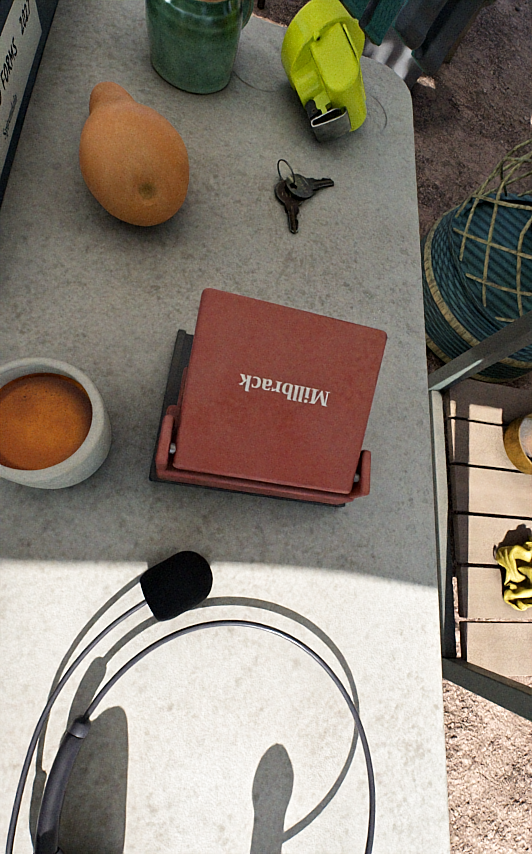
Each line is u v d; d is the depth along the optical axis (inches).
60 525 8.85
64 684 7.69
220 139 12.66
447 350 47.28
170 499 9.59
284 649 9.40
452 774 37.87
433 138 60.00
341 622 9.89
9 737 7.71
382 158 14.31
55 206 10.68
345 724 9.32
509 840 37.67
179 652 8.83
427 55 10.30
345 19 11.75
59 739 7.91
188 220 11.62
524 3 77.41
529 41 74.03
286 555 9.95
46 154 11.00
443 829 9.29
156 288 10.84
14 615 8.22
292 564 9.94
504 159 37.29
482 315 41.68
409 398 12.03
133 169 9.08
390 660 9.96
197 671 8.82
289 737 8.96
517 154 64.28
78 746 7.30
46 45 11.89
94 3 12.76
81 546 8.86
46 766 7.75
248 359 7.94
